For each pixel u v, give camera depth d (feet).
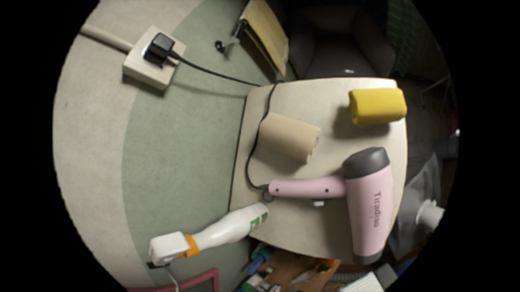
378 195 0.279
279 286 0.896
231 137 1.043
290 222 0.651
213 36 0.781
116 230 0.200
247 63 1.187
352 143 0.582
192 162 0.730
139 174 0.432
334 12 1.760
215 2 0.695
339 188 0.444
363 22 1.295
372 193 0.298
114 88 0.297
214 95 0.869
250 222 0.551
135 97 0.411
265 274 0.998
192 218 0.681
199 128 0.776
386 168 0.294
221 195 0.939
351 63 2.026
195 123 0.748
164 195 0.542
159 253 0.176
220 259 0.833
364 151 0.394
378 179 0.296
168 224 0.518
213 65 0.830
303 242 0.560
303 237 0.574
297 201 0.672
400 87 2.102
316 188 0.514
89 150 0.185
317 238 0.526
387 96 0.356
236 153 1.101
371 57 1.567
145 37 0.308
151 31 0.321
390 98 0.346
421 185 0.454
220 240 0.420
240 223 0.517
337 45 2.210
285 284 0.912
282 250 1.221
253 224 0.564
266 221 0.734
